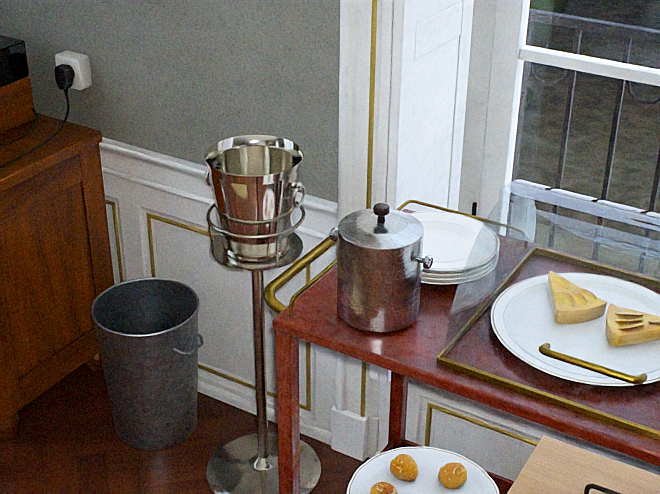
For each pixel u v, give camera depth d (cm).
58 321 258.8
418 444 227.4
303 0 209.1
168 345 239.2
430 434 240.4
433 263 176.3
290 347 170.3
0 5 256.4
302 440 258.6
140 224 261.6
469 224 188.5
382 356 160.0
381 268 158.9
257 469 244.7
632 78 210.6
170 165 244.9
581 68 215.4
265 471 244.3
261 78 223.1
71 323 263.3
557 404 149.6
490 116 230.5
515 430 226.3
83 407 269.3
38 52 256.4
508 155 232.9
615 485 184.4
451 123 218.5
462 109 220.3
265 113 226.6
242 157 217.5
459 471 203.5
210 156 210.7
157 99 241.9
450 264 176.0
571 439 218.3
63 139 246.2
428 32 197.0
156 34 233.6
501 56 223.0
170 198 251.7
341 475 247.6
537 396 150.9
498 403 151.4
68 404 270.4
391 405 223.7
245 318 257.1
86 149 250.2
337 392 246.2
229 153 215.7
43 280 250.1
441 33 201.8
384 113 197.9
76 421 264.4
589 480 185.5
